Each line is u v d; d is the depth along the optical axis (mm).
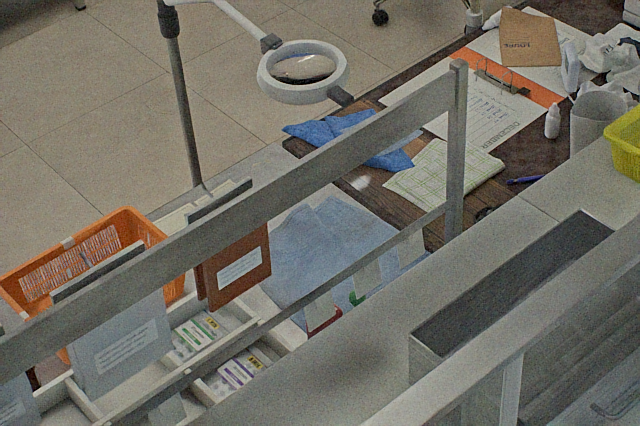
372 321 1830
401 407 1308
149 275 1523
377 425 1291
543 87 2676
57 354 2035
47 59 4216
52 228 3517
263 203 1611
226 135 3815
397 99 2673
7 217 3568
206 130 3841
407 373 1746
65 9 4470
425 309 1843
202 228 1548
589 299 1433
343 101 1927
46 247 3454
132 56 4198
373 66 4063
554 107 2485
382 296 1870
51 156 3784
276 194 1621
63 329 1463
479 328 1788
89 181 3676
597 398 1591
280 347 1984
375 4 4208
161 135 3835
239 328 2001
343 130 2563
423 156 2509
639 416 1662
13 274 2091
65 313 1451
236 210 1578
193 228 1537
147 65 4149
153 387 1913
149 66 4144
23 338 1422
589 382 1700
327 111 3882
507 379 1412
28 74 4150
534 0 2963
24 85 4099
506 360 1355
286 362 1776
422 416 1297
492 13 4275
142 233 2203
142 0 4488
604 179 2054
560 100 2635
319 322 1880
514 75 2718
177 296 2141
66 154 3787
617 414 1569
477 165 2465
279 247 2214
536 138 2541
